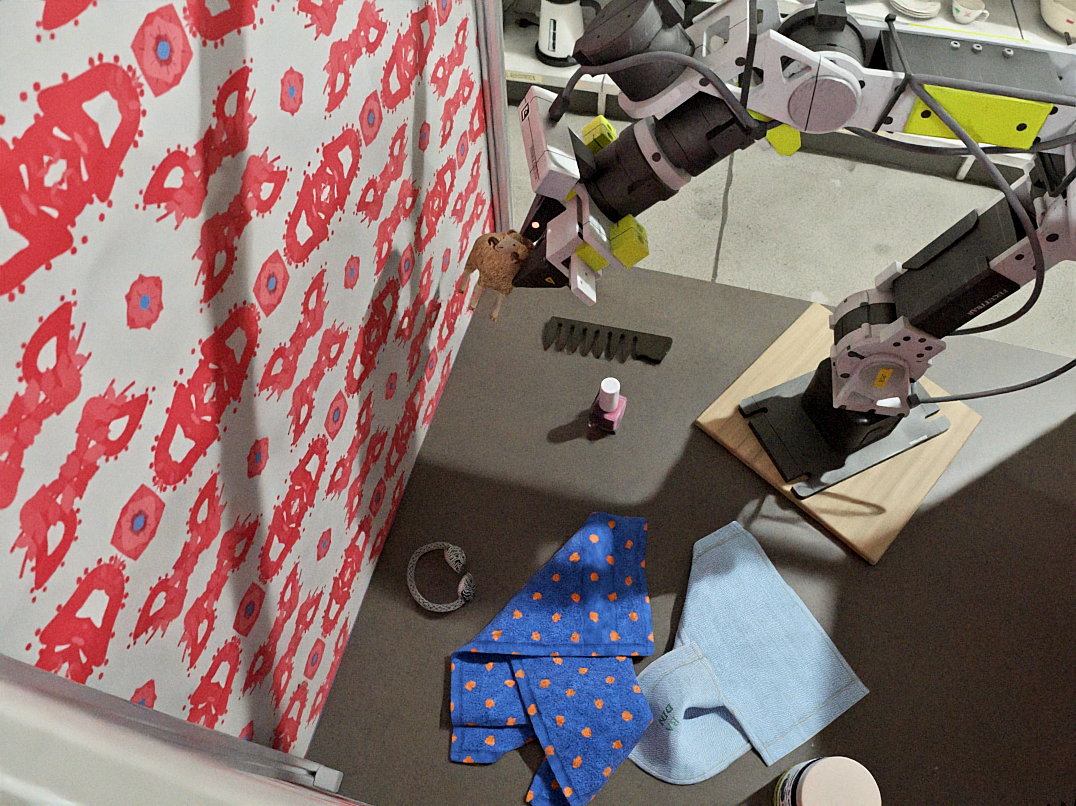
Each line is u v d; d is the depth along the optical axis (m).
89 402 0.304
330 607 0.636
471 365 0.867
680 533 0.757
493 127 0.791
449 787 0.632
